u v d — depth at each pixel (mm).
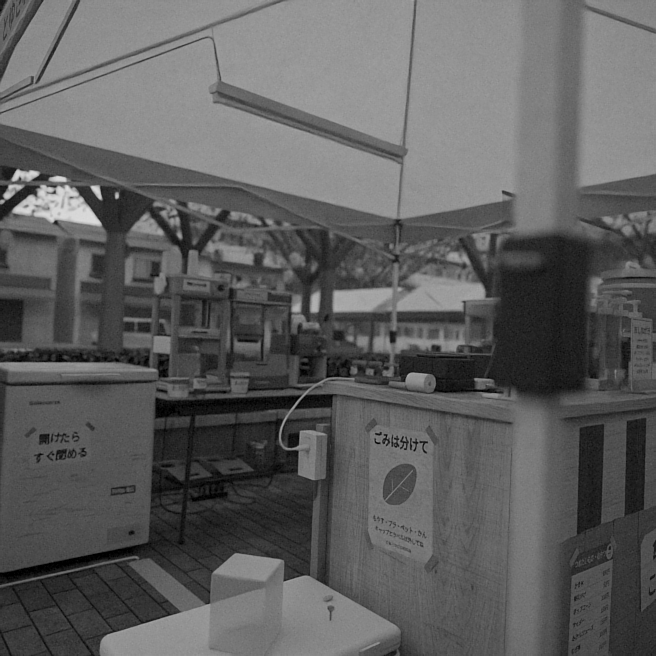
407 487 1349
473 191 3875
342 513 1522
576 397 1401
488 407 1173
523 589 356
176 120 3015
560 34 351
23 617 1981
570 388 348
